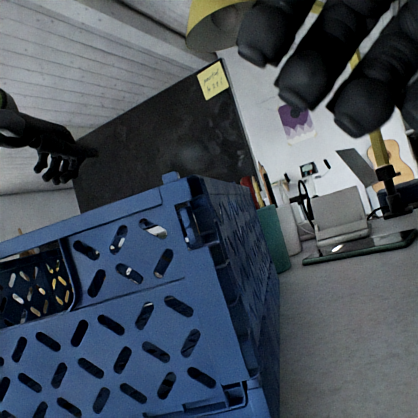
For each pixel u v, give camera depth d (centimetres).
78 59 345.3
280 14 7.6
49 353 19.4
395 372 19.7
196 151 84.8
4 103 39.2
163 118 88.5
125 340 18.6
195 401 18.4
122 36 334.5
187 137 85.7
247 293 22.2
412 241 47.3
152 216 18.1
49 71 331.7
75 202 707.0
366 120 7.4
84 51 343.4
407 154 352.0
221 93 80.5
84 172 103.3
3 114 33.4
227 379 17.2
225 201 25.2
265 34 7.6
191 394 18.0
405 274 35.3
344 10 9.3
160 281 18.1
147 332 18.3
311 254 56.4
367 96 7.2
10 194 595.2
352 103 7.4
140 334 18.4
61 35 313.1
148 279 18.2
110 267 18.6
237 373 17.1
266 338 23.0
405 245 45.2
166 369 18.2
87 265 18.8
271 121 406.8
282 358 26.1
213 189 21.1
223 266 17.3
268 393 18.1
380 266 40.9
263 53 7.9
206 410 17.7
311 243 72.6
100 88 395.3
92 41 341.4
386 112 7.3
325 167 387.3
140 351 18.4
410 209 69.2
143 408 18.5
